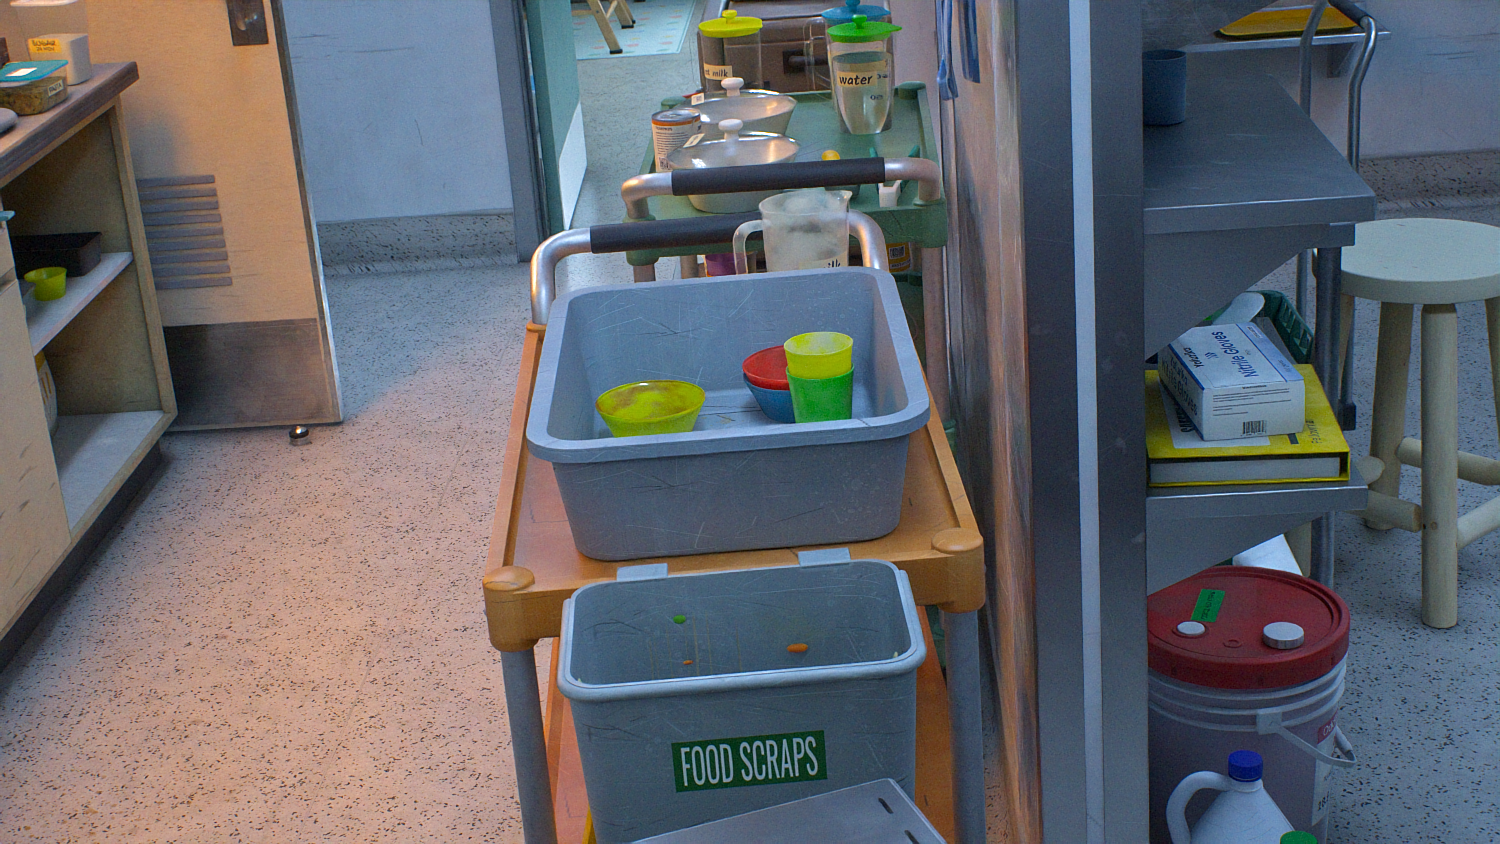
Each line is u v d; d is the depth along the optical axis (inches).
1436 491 144.01
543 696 146.70
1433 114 233.72
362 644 156.15
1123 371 90.62
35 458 157.23
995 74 102.55
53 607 166.08
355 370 212.70
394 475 186.15
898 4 231.50
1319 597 120.56
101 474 177.63
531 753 81.60
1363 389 187.97
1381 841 122.97
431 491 182.16
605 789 72.92
